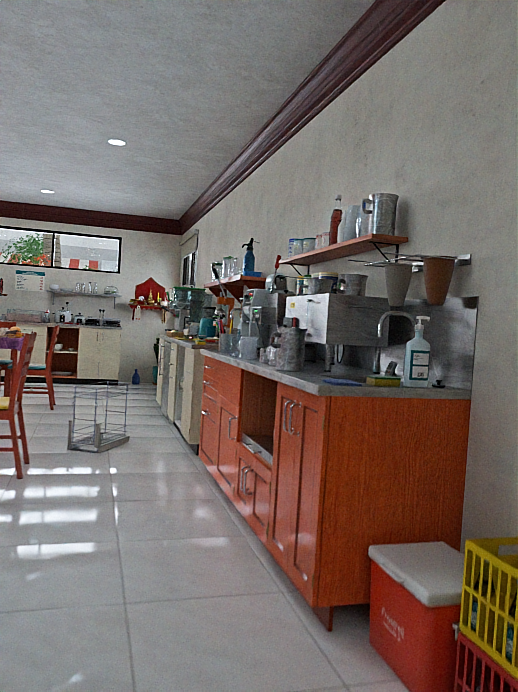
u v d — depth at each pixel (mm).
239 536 2831
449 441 2083
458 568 1790
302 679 1710
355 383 1970
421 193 2494
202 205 7584
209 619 2023
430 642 1618
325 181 3561
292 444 2232
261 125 4687
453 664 1640
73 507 3106
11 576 2257
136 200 7991
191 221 8468
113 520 2945
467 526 2085
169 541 2712
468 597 1555
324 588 1975
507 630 1395
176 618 2016
